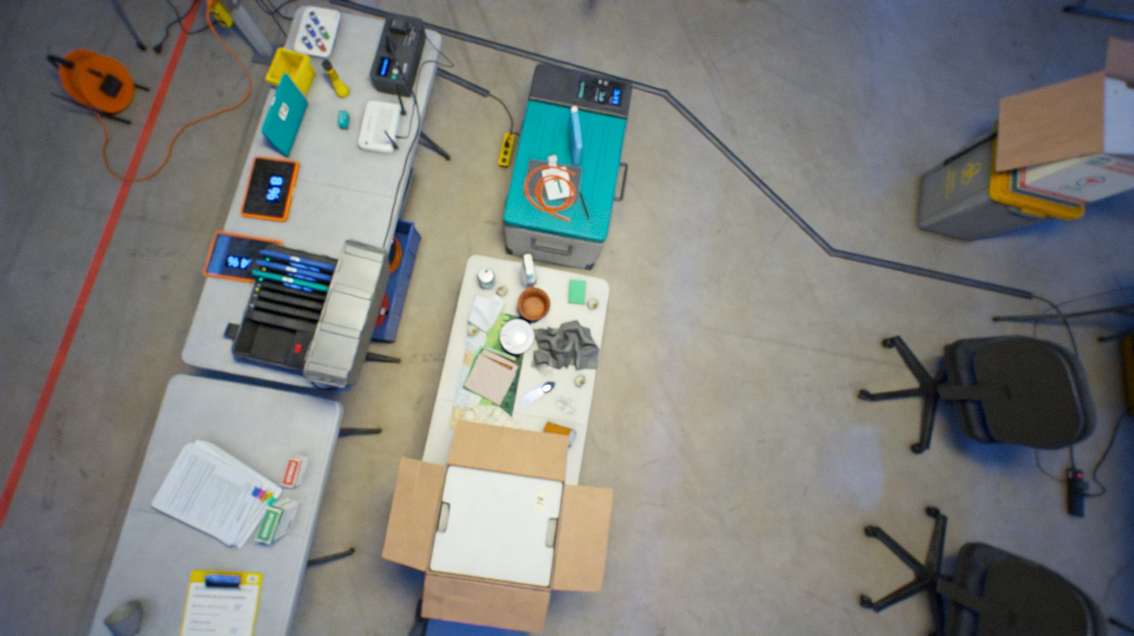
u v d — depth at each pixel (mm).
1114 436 2458
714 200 2587
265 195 1680
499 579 1345
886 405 2430
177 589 1452
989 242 2629
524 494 1389
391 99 1788
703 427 2360
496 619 1360
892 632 2233
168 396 1553
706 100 2697
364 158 1739
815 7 2852
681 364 2412
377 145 1713
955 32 2873
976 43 2867
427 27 2683
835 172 2657
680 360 2416
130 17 2601
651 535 2255
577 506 1386
